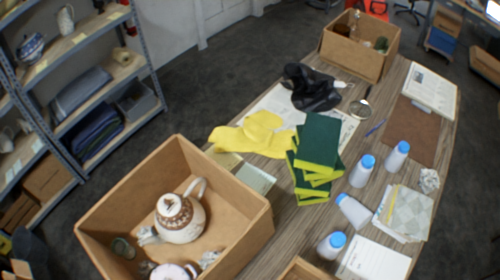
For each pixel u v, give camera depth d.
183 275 0.514
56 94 1.594
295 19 3.148
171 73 2.489
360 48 0.957
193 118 2.096
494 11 1.868
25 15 1.057
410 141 0.836
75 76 1.683
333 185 0.749
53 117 1.368
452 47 2.417
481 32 3.565
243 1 3.011
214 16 2.764
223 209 0.708
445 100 0.960
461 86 2.362
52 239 1.372
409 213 0.652
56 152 1.379
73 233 1.431
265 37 2.854
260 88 2.300
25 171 1.185
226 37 2.878
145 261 0.578
